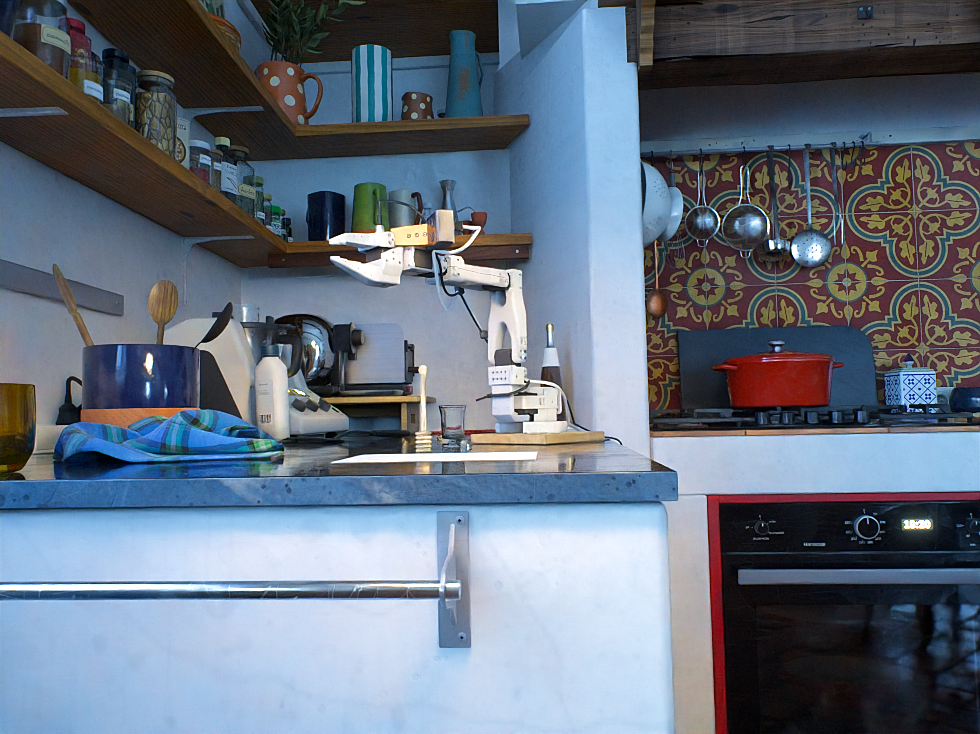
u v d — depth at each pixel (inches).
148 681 25.42
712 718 64.81
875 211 89.41
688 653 65.27
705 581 65.51
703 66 69.53
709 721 64.81
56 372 54.01
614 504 24.73
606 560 24.48
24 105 43.04
